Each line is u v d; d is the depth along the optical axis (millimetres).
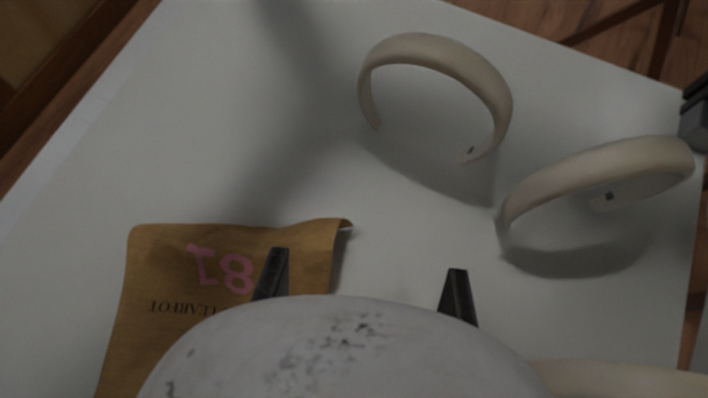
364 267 425
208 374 60
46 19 1160
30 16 1115
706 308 424
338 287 416
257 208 441
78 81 1299
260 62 505
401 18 541
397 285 420
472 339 68
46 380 373
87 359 381
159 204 437
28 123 1228
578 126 497
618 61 1439
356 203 448
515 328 411
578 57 534
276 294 91
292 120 480
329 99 492
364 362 58
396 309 69
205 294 401
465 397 57
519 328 411
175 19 522
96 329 391
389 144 475
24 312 392
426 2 553
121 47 1352
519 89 511
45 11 1148
